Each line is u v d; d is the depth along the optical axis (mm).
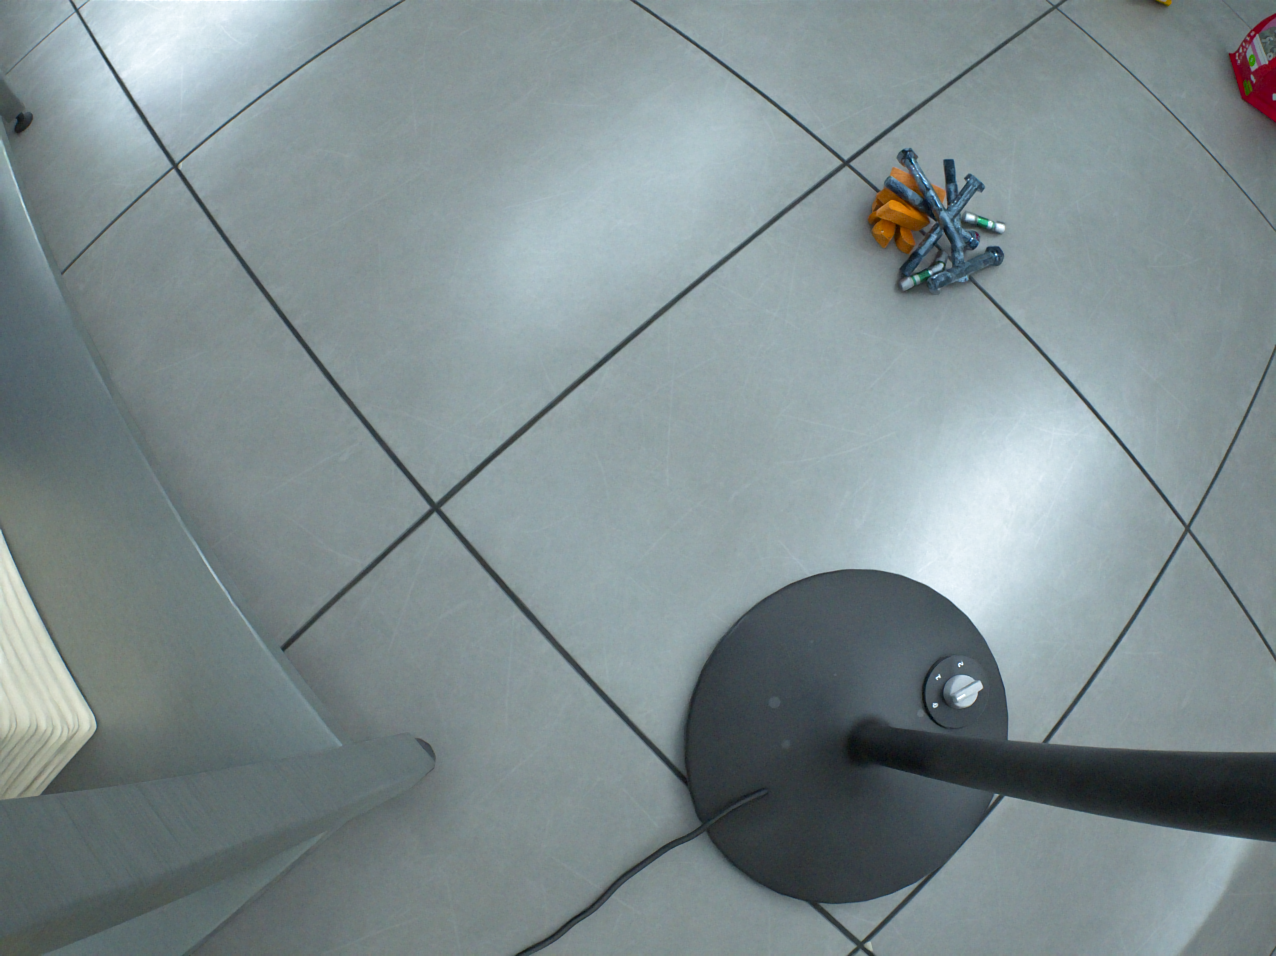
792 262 839
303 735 488
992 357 824
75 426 534
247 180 845
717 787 682
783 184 866
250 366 784
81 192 840
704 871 678
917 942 661
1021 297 846
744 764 683
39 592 497
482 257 825
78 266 810
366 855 665
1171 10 1050
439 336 800
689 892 672
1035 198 887
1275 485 806
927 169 886
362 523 748
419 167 853
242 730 485
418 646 721
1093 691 732
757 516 767
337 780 425
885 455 789
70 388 542
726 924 664
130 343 786
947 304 837
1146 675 738
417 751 635
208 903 448
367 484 758
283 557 735
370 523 748
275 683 496
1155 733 721
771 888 662
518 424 780
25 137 868
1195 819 221
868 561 760
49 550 507
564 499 763
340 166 852
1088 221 885
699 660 730
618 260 830
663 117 884
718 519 765
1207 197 921
